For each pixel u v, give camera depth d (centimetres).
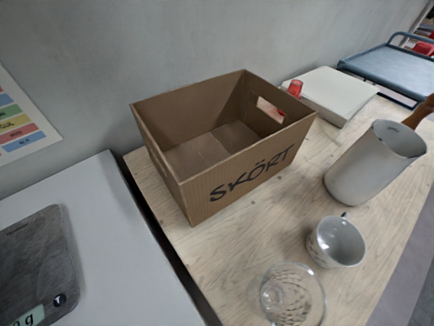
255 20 48.8
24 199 36.3
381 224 38.2
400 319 87.8
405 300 93.4
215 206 36.6
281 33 58.5
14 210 34.5
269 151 33.7
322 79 74.5
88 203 36.3
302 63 79.3
